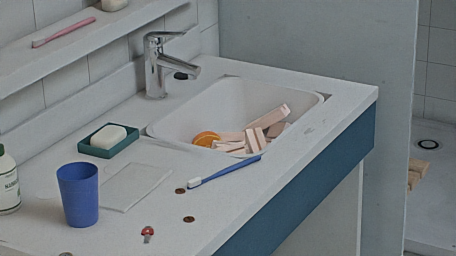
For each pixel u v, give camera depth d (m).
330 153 2.069
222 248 1.703
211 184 1.832
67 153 1.968
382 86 2.362
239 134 2.189
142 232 1.672
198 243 1.643
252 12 2.470
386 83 2.353
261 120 2.246
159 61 2.161
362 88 2.234
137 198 1.785
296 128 2.047
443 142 3.788
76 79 2.051
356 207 2.377
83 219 1.689
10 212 1.748
